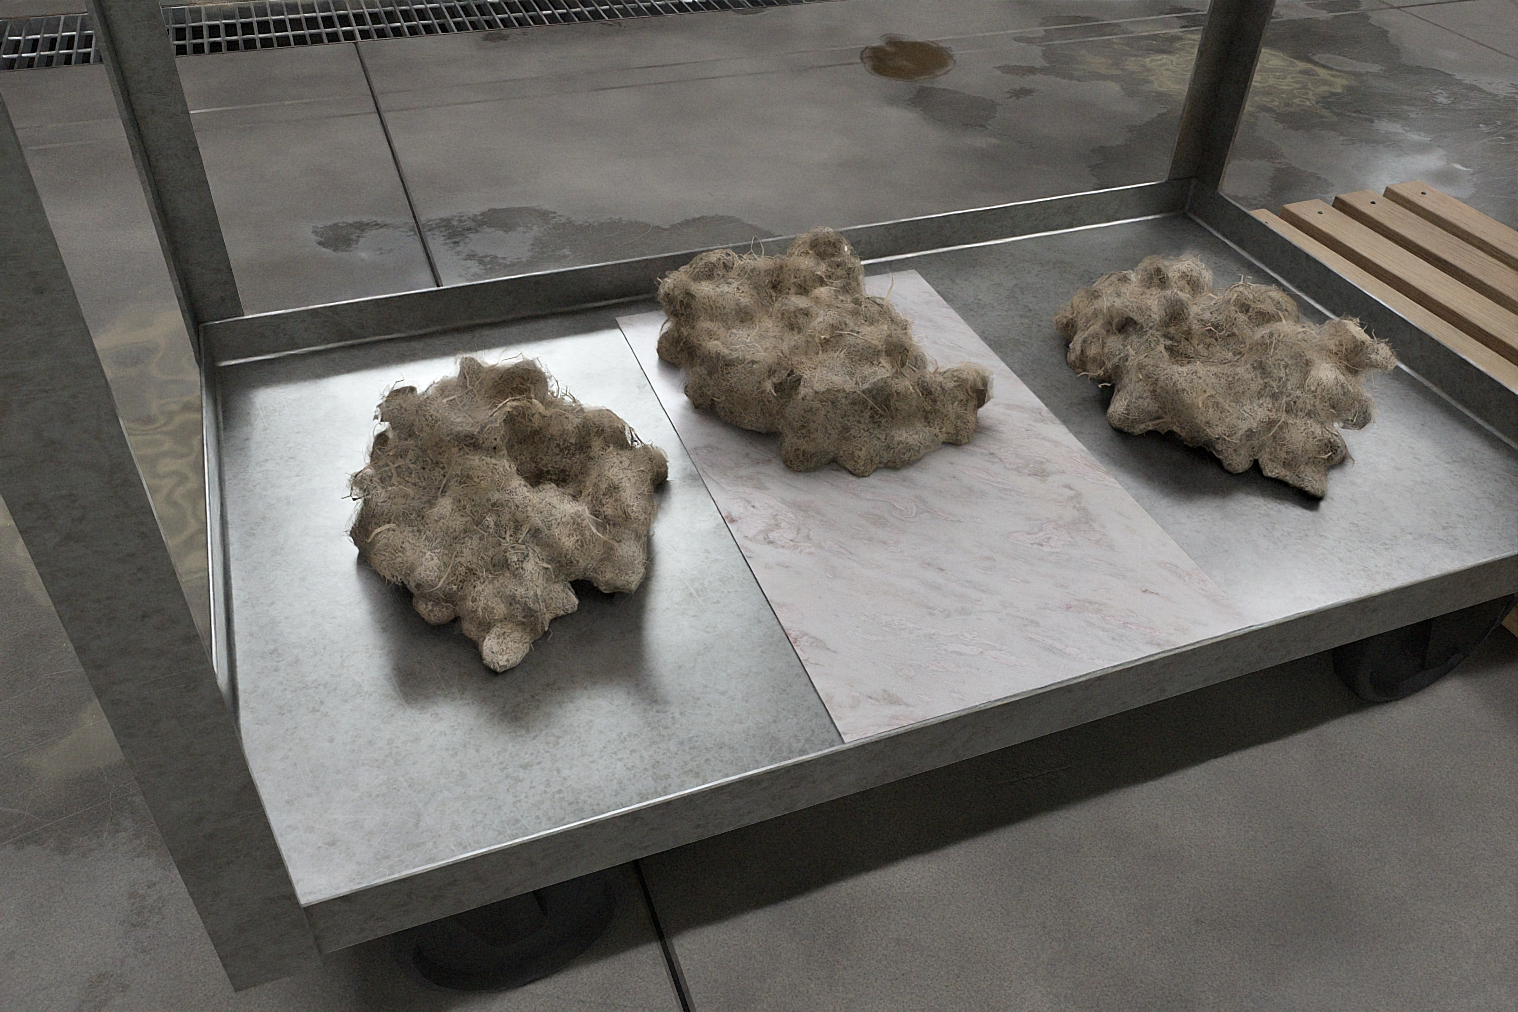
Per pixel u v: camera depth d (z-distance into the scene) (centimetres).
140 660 38.9
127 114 71.7
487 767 59.6
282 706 62.1
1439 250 122.0
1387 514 77.7
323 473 76.9
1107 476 79.4
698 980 68.0
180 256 80.8
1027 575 71.6
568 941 67.4
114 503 35.2
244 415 81.4
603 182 147.7
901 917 71.6
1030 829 76.7
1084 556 73.1
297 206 139.7
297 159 149.5
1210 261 103.8
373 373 85.9
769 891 72.6
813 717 62.8
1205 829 77.2
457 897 53.1
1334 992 68.9
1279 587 71.9
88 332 32.2
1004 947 70.3
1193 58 190.4
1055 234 106.7
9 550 93.2
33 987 66.3
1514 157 164.2
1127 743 82.5
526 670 64.6
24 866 72.0
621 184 147.4
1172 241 106.5
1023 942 70.6
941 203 146.6
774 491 76.9
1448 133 170.1
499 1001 66.6
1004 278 100.1
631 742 61.1
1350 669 82.0
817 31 193.8
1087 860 75.1
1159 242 106.2
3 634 86.4
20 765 77.7
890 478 78.3
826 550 72.7
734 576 70.9
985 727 60.4
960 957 69.7
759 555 72.1
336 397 83.4
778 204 144.8
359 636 66.1
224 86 166.9
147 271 126.9
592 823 53.4
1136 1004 67.9
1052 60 187.3
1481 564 69.2
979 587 70.6
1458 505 78.7
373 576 69.8
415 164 149.7
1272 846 76.4
